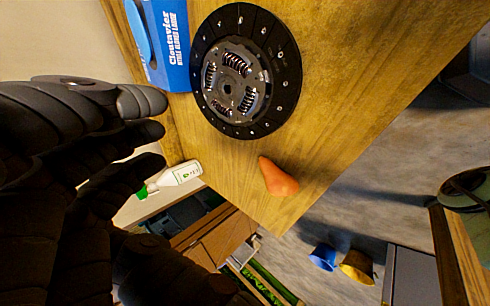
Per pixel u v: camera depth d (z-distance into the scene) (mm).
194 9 269
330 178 270
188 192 1005
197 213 4229
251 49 229
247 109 290
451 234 655
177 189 905
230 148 430
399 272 994
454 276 533
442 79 537
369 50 159
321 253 1632
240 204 595
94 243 52
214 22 241
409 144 818
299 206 367
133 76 418
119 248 67
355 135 209
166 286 55
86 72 378
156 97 62
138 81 432
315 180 294
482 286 497
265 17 191
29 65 317
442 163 774
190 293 53
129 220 779
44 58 324
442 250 633
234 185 540
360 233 1343
